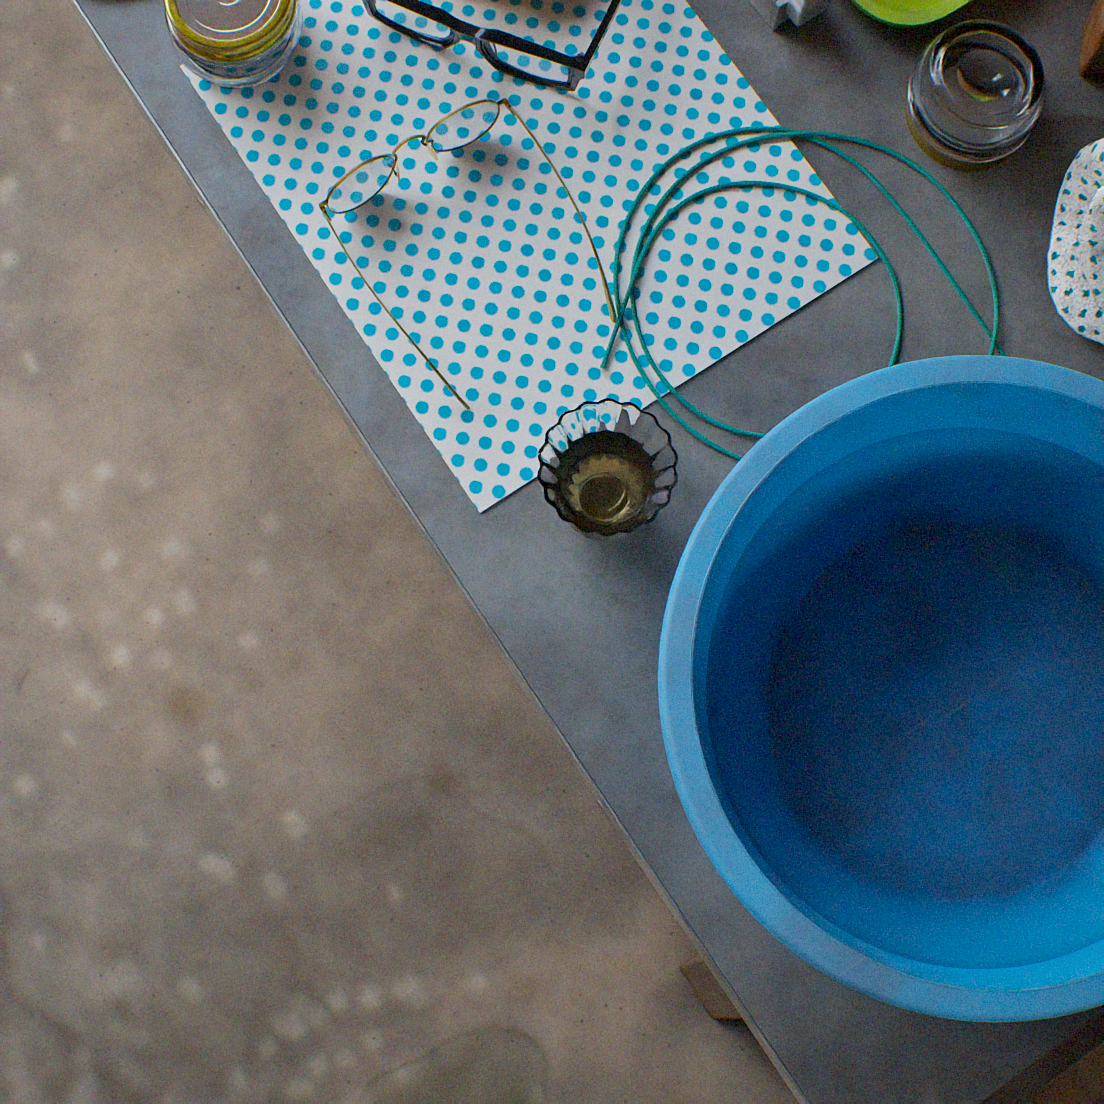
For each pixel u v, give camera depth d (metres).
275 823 1.992
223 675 2.023
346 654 2.030
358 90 1.244
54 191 2.134
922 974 1.024
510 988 1.960
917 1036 1.125
